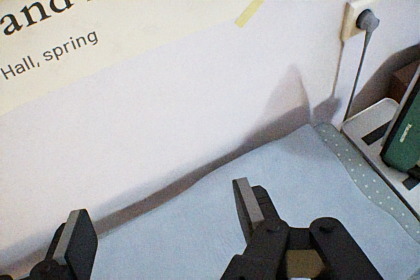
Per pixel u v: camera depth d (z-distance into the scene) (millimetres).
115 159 579
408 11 686
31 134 462
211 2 455
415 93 513
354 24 605
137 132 560
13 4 334
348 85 771
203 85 557
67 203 597
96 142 532
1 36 351
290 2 519
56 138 489
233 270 101
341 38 633
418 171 594
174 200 626
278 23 539
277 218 136
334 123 865
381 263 508
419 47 821
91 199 621
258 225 127
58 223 623
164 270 548
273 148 663
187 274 540
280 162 647
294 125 775
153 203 724
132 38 438
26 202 546
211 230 582
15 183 507
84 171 563
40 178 526
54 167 525
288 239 121
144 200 701
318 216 574
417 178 602
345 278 95
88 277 145
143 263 558
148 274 546
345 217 566
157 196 713
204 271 540
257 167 644
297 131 685
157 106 542
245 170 642
